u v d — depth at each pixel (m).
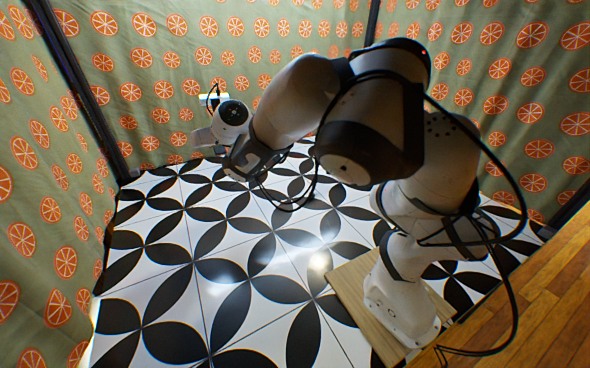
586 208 2.358
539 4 0.826
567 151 0.867
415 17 1.234
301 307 0.665
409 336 0.583
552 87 0.850
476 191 0.360
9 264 0.418
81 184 0.804
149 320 0.627
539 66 0.869
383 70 0.235
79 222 0.703
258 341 0.591
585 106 0.804
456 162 0.265
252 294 0.694
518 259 0.822
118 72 1.002
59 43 0.847
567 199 0.897
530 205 1.005
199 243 0.851
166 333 0.602
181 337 0.595
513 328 0.384
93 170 0.890
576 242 1.969
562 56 0.817
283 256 0.811
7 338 0.395
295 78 0.292
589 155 0.815
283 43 1.277
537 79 0.884
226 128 0.542
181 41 1.055
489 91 1.024
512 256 0.833
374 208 0.548
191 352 0.568
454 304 0.682
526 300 1.533
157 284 0.714
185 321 0.627
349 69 0.286
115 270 0.751
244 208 1.020
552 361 1.250
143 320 0.627
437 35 1.154
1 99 0.536
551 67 0.847
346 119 0.253
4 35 0.602
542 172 0.947
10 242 0.449
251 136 0.418
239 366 0.547
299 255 0.816
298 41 1.320
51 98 0.734
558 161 0.895
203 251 0.822
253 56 1.232
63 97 0.832
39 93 0.684
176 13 0.996
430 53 1.204
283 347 0.581
